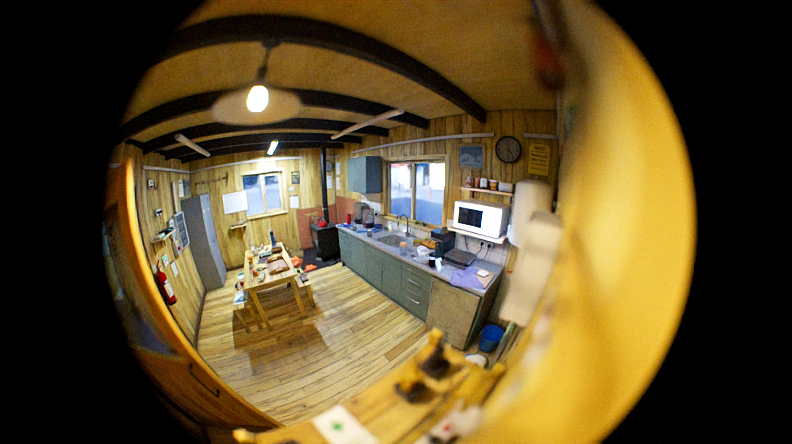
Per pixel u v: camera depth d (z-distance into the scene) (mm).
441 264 1884
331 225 3762
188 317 1036
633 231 51
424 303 1981
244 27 189
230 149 2135
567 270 193
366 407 392
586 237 180
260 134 1967
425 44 635
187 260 1525
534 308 556
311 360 1453
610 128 80
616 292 59
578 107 210
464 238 2091
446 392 448
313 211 4135
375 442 256
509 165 1541
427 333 1963
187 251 1588
